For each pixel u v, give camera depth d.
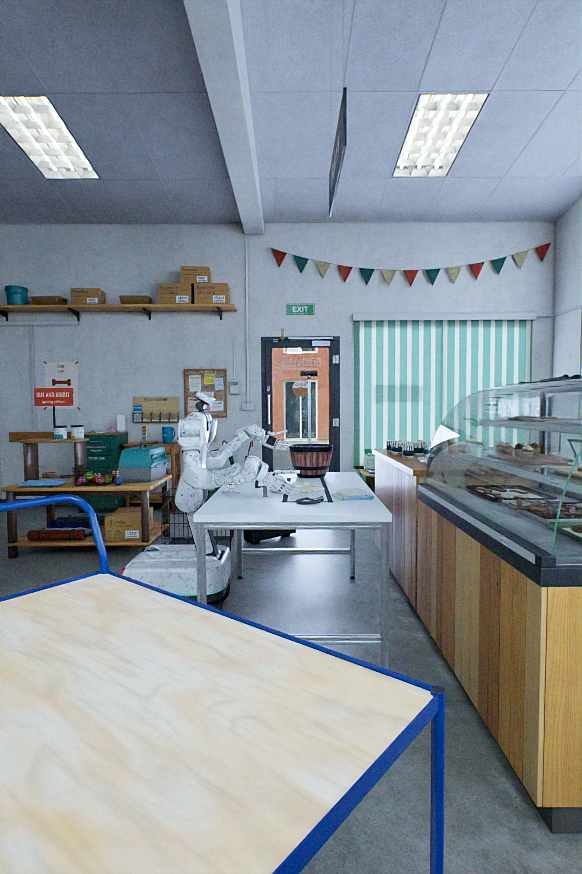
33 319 6.390
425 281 6.369
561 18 3.506
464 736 1.924
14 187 5.520
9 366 6.422
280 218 6.228
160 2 3.369
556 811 1.480
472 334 6.386
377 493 4.154
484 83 4.088
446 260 6.354
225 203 5.872
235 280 6.365
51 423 6.463
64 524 4.684
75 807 0.539
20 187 5.521
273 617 3.026
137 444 6.101
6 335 6.401
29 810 0.535
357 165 5.165
